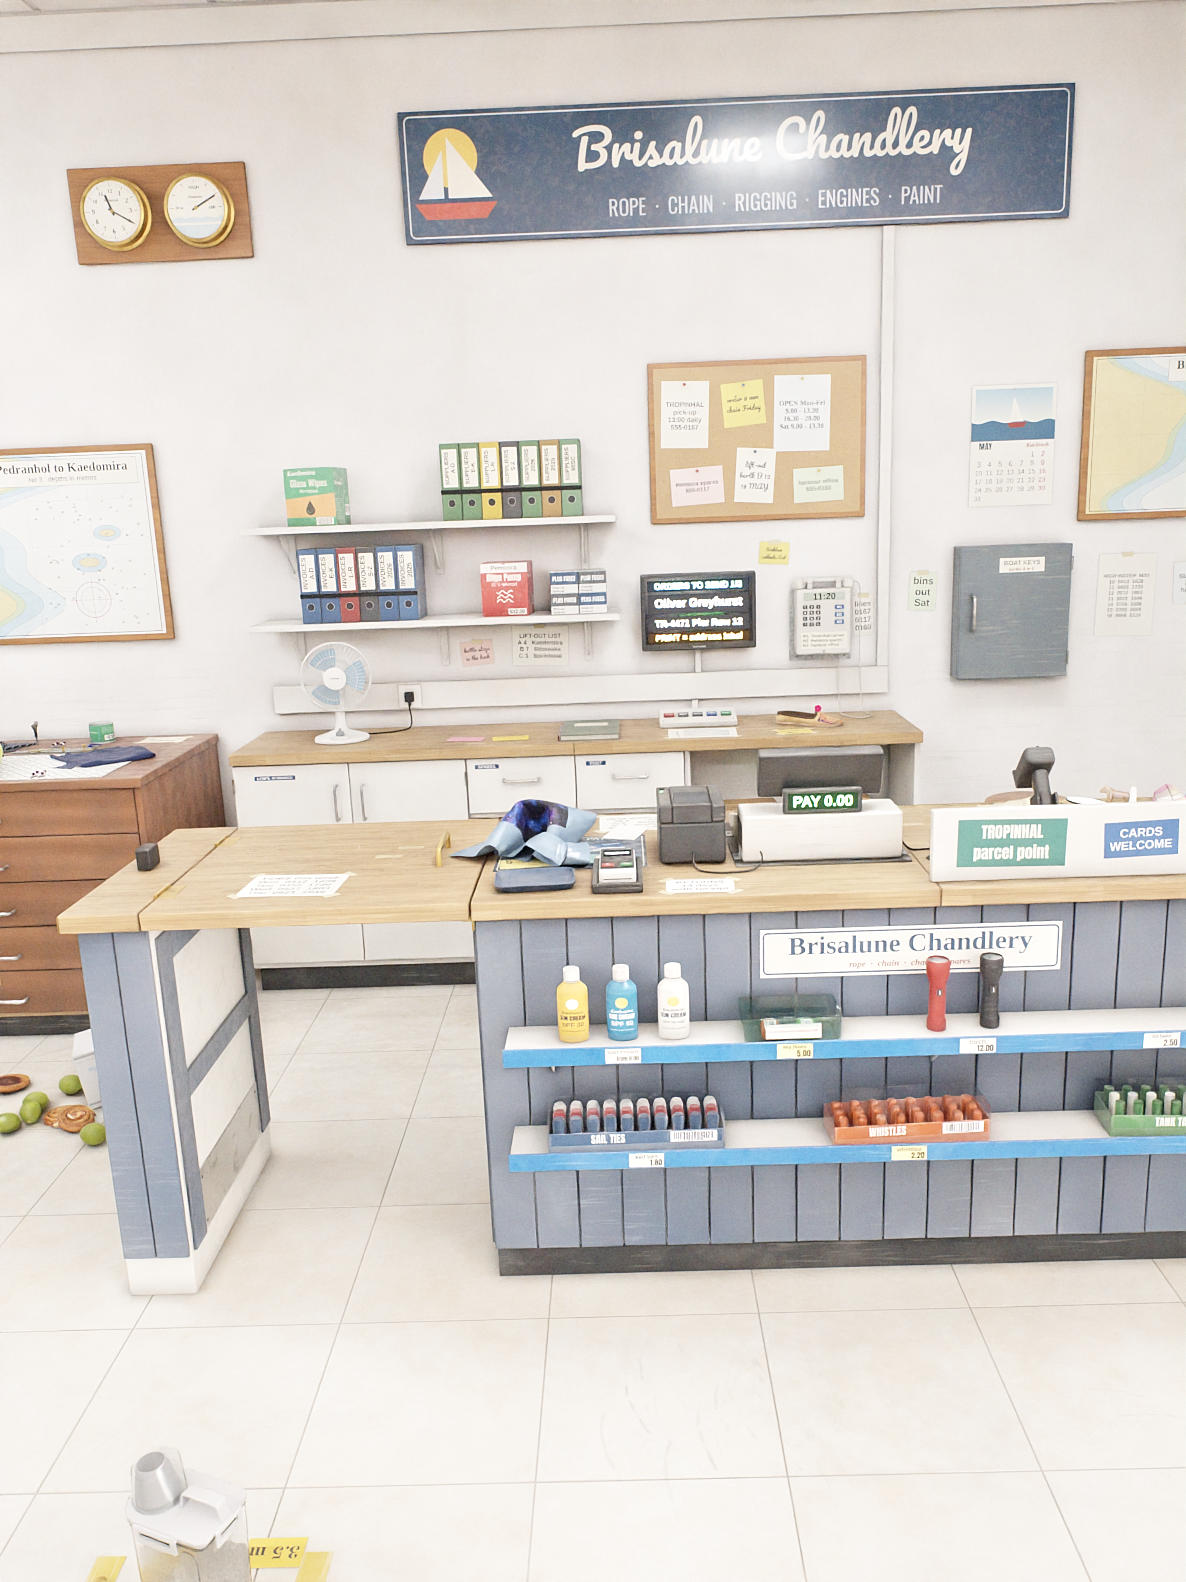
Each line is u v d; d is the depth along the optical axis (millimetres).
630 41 4103
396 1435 2292
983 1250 2727
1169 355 4294
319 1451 2260
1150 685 4585
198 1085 2765
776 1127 2567
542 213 4210
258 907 2480
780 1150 2453
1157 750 4642
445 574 4518
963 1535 2024
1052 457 4394
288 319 4318
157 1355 2536
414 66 4127
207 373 4363
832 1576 1957
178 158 4201
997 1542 2008
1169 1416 2266
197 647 4590
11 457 4416
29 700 4644
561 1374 2436
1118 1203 2643
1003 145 4145
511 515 4239
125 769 4029
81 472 4425
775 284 4274
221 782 4710
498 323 4314
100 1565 2029
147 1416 2364
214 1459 2249
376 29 4088
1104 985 2528
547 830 2746
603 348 4329
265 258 4272
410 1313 2639
